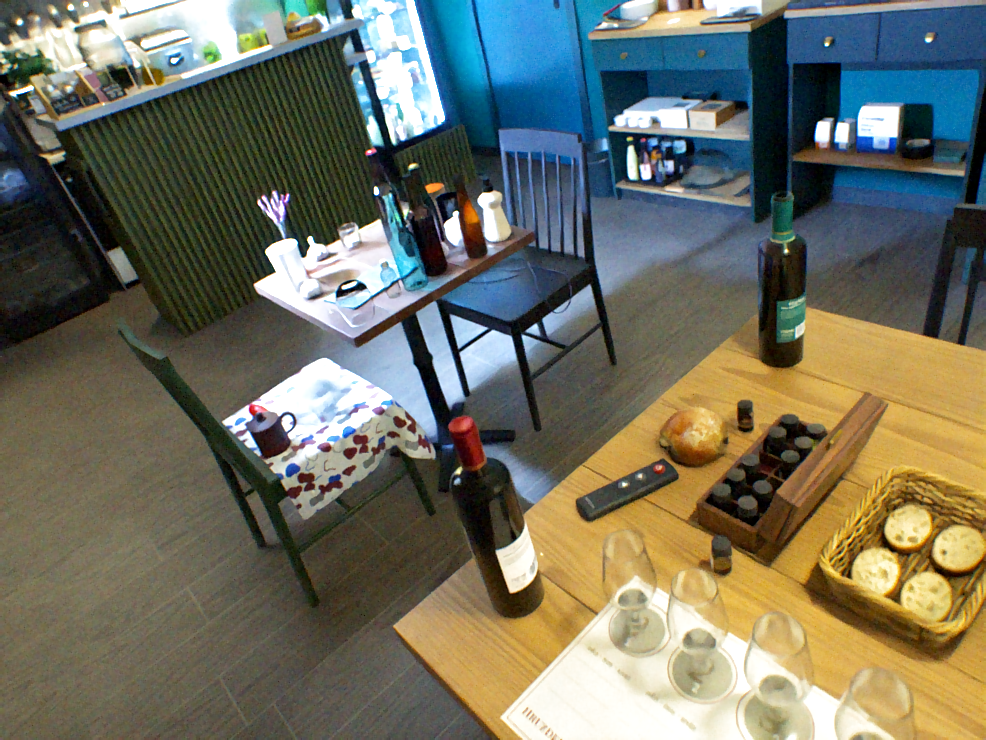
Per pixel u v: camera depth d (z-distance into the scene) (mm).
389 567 2011
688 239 3290
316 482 1809
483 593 920
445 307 2398
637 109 3597
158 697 1816
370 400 1928
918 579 774
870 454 964
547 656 822
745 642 780
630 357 2603
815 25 2638
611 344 2528
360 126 3988
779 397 1105
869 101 2937
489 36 4467
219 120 3473
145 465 2748
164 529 2388
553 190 4233
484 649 849
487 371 2746
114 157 3218
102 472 2777
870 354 1140
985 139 2530
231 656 1873
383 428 1918
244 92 3511
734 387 1150
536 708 772
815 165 3185
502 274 2395
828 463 804
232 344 3479
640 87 3694
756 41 2822
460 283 1801
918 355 1111
